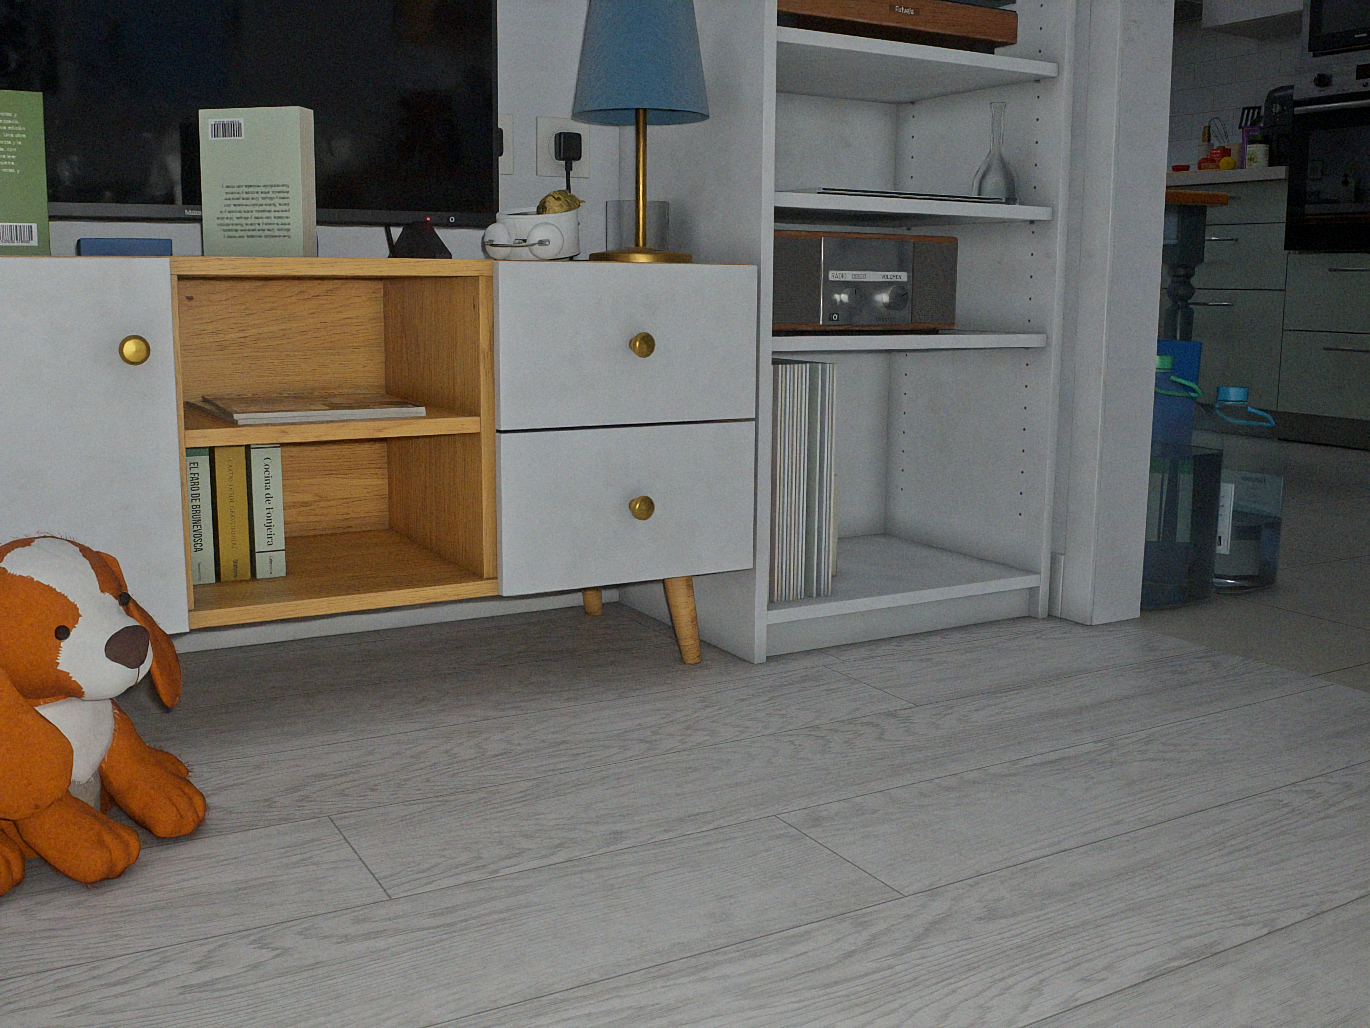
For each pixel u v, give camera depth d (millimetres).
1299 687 1620
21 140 1263
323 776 1306
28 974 913
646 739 1425
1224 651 1784
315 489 1776
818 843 1159
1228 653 1774
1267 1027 860
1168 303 4705
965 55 1755
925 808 1239
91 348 1251
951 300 1830
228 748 1380
